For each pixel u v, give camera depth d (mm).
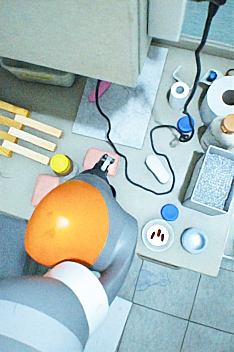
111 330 1595
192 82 866
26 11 275
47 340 291
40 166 865
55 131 855
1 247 1718
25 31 310
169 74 876
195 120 848
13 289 319
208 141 757
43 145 852
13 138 863
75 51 322
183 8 270
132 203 826
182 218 809
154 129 849
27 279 335
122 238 448
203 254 790
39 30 301
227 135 660
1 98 908
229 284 1595
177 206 815
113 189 797
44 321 300
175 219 798
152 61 879
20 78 895
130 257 437
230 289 1590
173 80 872
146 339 1586
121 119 859
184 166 830
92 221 419
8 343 275
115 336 1588
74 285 350
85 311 341
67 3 248
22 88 908
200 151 833
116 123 859
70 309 325
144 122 852
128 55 299
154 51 883
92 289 358
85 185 471
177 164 833
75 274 362
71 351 307
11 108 878
